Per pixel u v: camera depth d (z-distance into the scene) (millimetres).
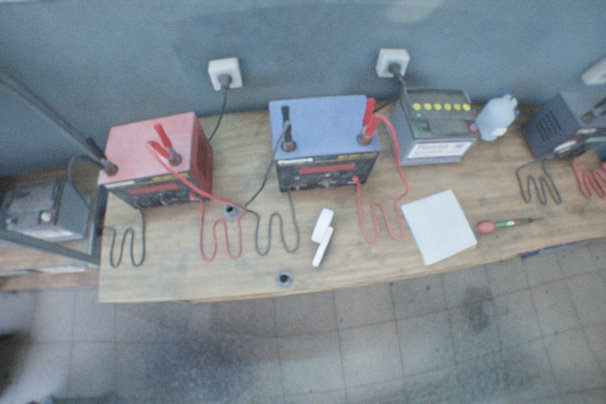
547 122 830
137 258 791
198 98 893
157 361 1380
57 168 1012
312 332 1456
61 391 1294
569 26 689
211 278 775
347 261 793
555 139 808
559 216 840
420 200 854
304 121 712
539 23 673
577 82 921
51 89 705
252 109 990
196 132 741
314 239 761
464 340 1419
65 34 566
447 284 1537
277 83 884
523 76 883
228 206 832
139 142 696
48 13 519
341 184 852
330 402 1321
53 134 889
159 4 552
